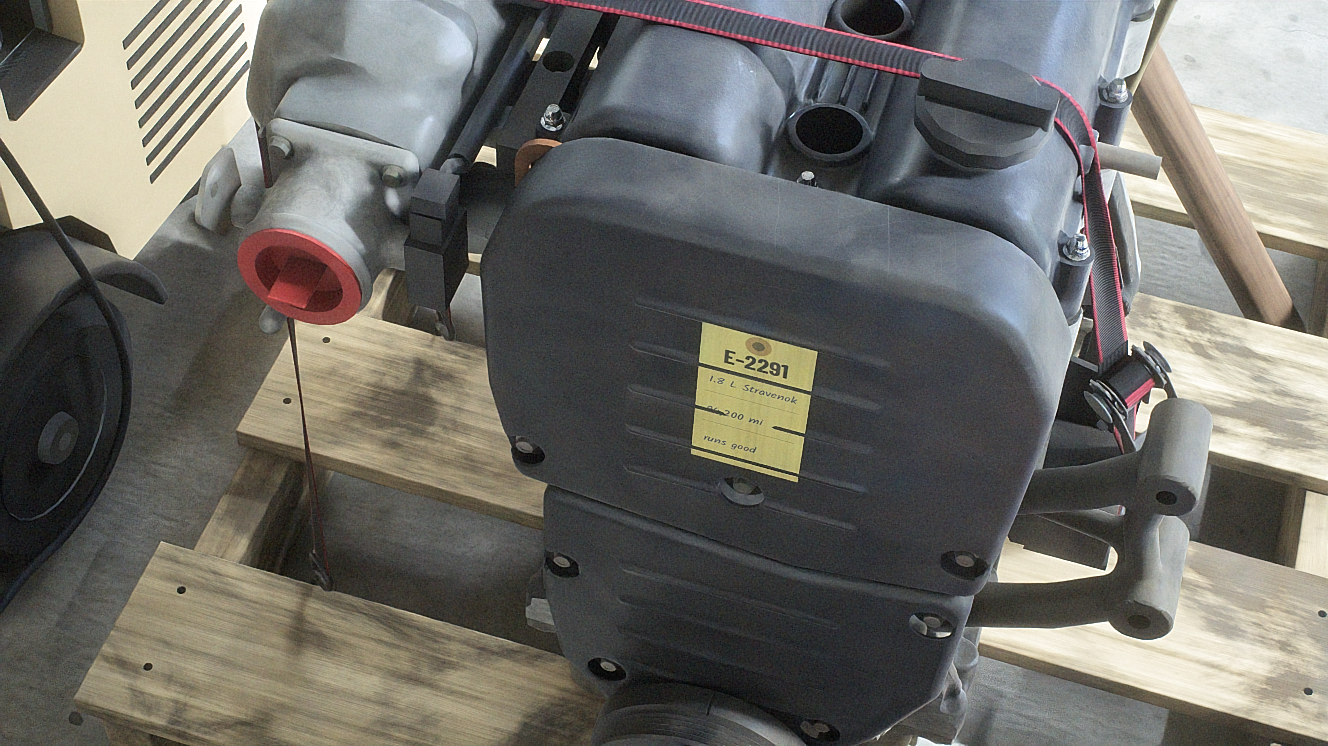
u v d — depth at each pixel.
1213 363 1.858
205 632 1.642
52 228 1.607
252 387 1.955
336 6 1.164
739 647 1.300
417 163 1.151
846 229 1.044
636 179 1.060
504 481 1.745
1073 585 1.310
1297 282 2.093
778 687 1.321
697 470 1.179
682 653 1.325
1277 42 2.315
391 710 1.606
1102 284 1.276
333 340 1.832
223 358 1.975
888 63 1.122
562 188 1.060
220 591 1.666
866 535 1.177
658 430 1.162
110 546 1.838
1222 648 1.672
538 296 1.108
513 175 1.271
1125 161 1.139
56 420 1.739
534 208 1.063
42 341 1.679
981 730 1.760
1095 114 1.179
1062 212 1.104
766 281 1.047
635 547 1.253
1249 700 1.644
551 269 1.089
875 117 1.164
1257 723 1.634
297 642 1.640
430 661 1.634
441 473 1.747
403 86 1.167
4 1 1.668
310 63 1.176
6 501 1.717
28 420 1.706
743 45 1.133
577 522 1.252
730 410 1.128
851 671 1.283
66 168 1.710
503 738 1.595
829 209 1.052
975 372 1.051
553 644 1.795
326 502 1.877
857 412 1.101
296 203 1.132
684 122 1.092
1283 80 2.277
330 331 1.838
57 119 1.672
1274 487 1.932
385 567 1.837
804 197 1.057
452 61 1.169
